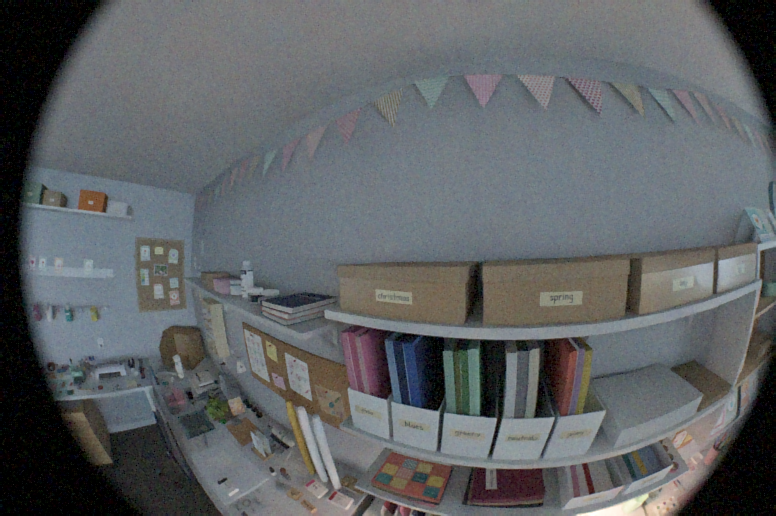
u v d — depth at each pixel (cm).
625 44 23.9
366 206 65.6
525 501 21.1
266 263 86.3
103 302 52.7
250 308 60.5
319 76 59.4
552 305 25.6
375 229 63.8
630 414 17.2
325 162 74.5
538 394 35.0
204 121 64.3
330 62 53.6
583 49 35.1
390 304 35.6
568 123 42.8
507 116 49.9
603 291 22.4
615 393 25.6
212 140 81.5
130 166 65.4
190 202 153.5
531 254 46.6
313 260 73.4
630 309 21.2
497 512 21.5
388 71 60.8
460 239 53.9
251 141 93.9
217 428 61.0
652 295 18.0
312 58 50.2
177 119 53.9
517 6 29.2
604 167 38.8
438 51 51.2
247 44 36.2
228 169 117.5
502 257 49.5
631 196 35.3
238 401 84.1
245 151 102.9
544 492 20.9
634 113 32.7
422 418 31.4
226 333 108.9
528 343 29.3
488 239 51.1
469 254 52.8
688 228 25.0
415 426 31.8
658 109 27.5
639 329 31.5
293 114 79.3
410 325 32.5
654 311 17.4
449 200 55.6
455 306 31.1
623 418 17.5
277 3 26.3
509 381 27.3
